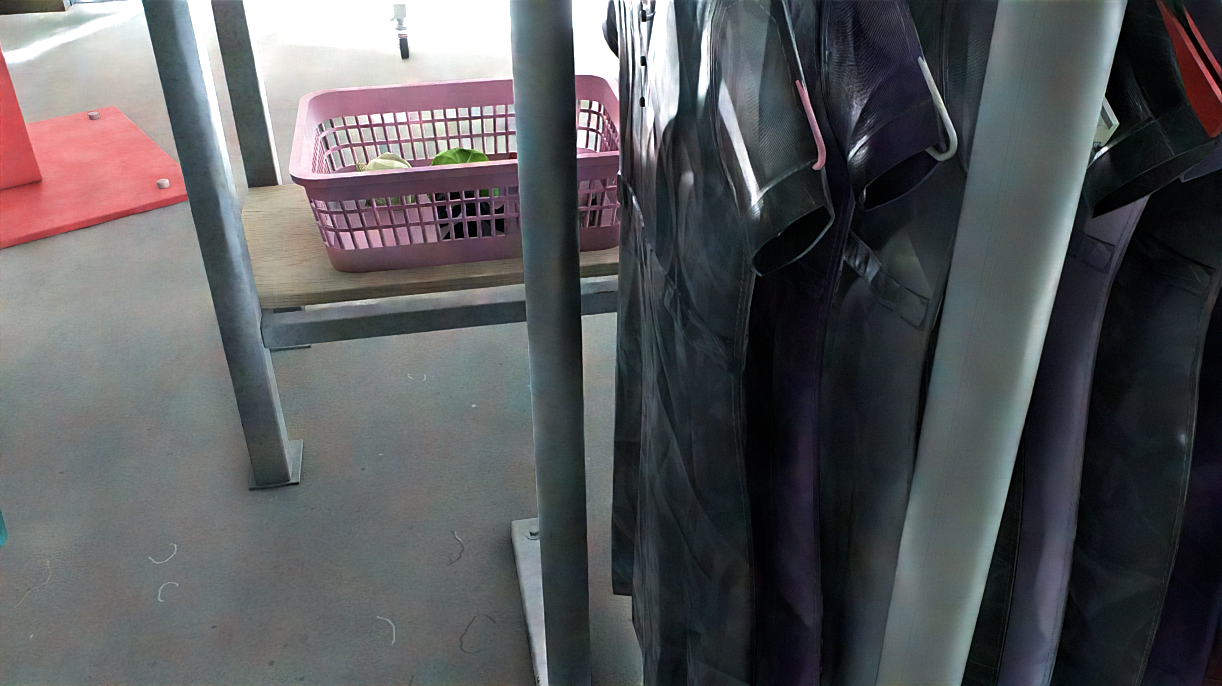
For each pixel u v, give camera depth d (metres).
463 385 1.242
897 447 0.572
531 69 0.531
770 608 0.628
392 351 1.305
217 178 0.911
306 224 1.147
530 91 0.538
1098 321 0.564
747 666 0.613
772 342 0.579
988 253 0.373
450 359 1.289
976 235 0.375
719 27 0.438
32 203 1.654
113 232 1.593
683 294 0.545
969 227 0.377
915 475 0.444
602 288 1.052
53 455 1.138
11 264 1.509
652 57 0.537
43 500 1.076
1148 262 0.577
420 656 0.900
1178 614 0.691
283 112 2.021
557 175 0.562
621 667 0.888
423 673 0.885
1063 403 0.592
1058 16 0.327
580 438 0.661
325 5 2.671
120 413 1.201
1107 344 0.621
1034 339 0.389
